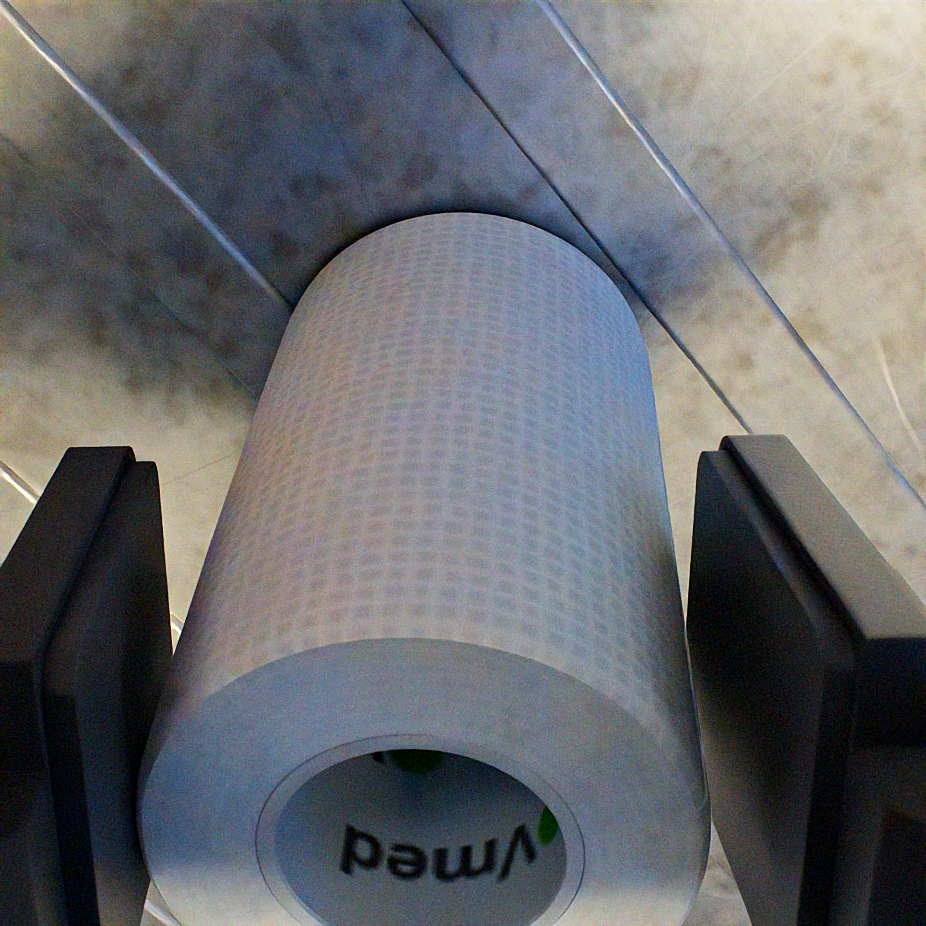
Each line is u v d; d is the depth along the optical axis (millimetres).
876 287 161
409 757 130
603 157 154
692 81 150
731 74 149
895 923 87
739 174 155
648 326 166
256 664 97
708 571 121
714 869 215
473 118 153
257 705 99
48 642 89
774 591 101
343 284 149
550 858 112
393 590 98
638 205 156
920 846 84
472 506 107
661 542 123
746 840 110
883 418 171
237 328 167
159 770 103
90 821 91
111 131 155
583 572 105
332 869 115
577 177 155
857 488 175
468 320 133
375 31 149
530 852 116
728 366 167
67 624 91
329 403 124
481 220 155
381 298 139
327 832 118
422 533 103
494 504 108
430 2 146
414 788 127
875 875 87
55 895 89
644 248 159
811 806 93
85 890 92
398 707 98
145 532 114
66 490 109
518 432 117
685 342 165
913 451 173
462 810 125
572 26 147
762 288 162
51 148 156
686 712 106
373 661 96
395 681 97
